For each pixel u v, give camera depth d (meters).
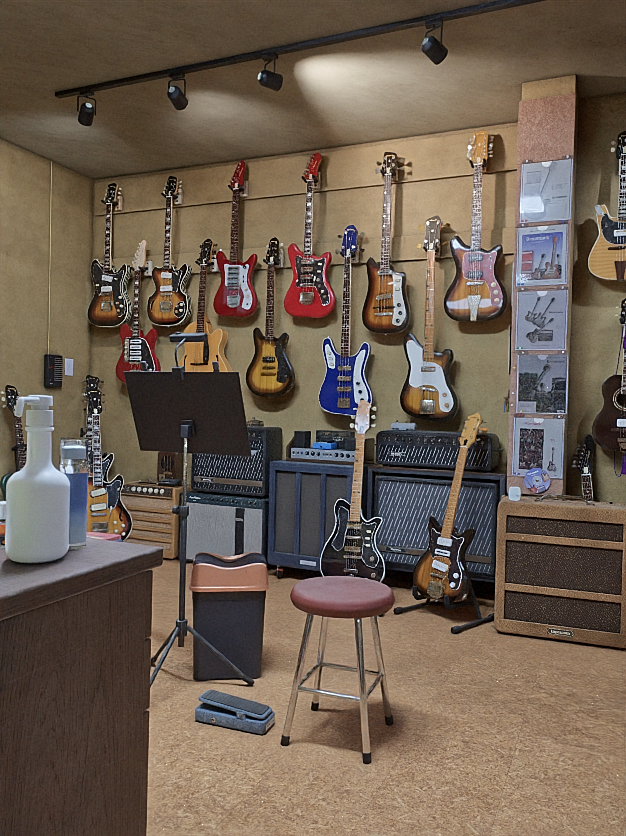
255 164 4.450
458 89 3.439
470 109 3.665
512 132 3.806
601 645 3.038
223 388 2.359
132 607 0.953
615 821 1.743
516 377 3.364
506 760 2.025
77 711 0.860
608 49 3.033
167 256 4.571
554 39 2.960
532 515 3.090
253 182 4.457
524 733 2.196
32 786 0.797
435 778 1.917
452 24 2.861
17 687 0.772
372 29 2.893
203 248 4.475
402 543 3.783
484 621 3.295
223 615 2.537
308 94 3.533
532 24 2.849
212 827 1.673
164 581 3.915
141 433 2.575
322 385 4.133
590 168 3.499
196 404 2.428
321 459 3.991
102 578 0.880
